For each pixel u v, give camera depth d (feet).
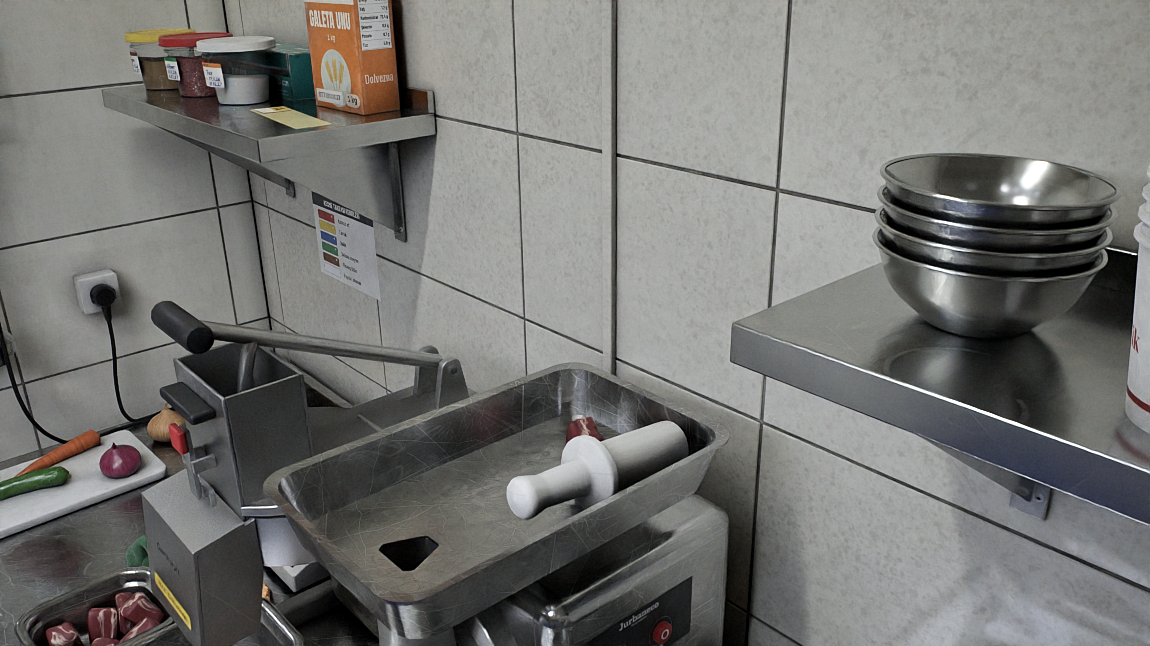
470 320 4.484
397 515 2.833
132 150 5.540
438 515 2.832
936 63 2.431
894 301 2.159
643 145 3.310
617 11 3.233
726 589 3.601
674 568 2.978
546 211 3.823
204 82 4.751
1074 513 2.468
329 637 3.998
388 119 4.094
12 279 5.298
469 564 2.605
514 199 3.966
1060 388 1.734
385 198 4.632
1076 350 1.892
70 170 5.344
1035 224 1.744
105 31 5.267
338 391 5.882
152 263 5.803
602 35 3.277
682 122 3.144
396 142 4.536
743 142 2.974
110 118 5.411
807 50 2.710
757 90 2.880
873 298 2.179
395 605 2.255
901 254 1.924
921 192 1.814
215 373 3.371
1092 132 2.190
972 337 1.960
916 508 2.844
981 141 2.396
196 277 6.015
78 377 5.691
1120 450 1.522
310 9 4.272
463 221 4.304
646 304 3.518
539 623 2.710
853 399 1.861
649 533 3.001
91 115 5.339
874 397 1.822
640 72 3.228
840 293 2.212
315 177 4.350
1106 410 1.651
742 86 2.919
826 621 3.248
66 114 5.251
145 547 4.306
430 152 4.360
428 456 3.064
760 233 3.019
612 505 2.628
